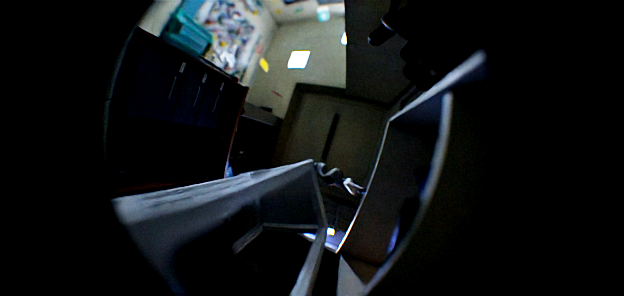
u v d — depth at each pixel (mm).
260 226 580
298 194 566
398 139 456
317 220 480
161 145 677
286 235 616
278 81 3391
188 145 902
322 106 2792
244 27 2607
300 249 573
